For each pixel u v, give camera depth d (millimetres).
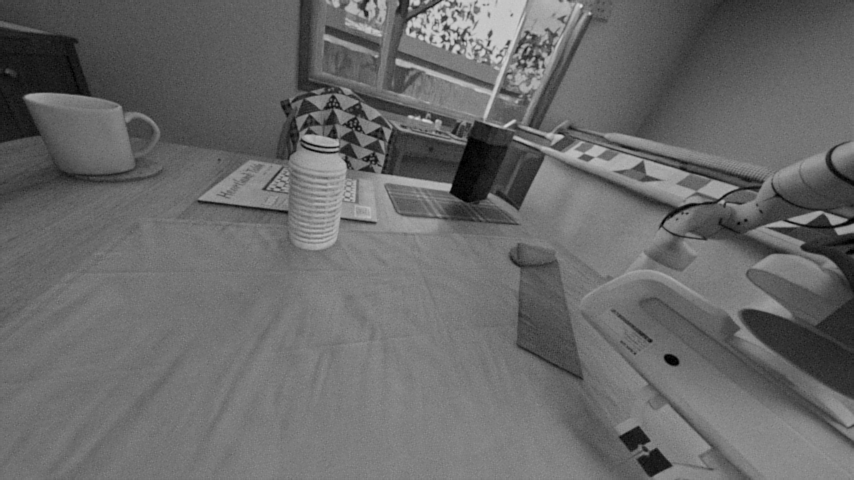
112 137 348
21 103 990
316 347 225
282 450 161
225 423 166
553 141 1717
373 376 216
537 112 2277
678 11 2126
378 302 290
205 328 215
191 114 1534
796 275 138
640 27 2101
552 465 192
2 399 149
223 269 274
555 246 569
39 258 232
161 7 1274
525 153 2211
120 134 357
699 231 603
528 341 294
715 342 178
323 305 267
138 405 162
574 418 229
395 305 292
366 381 211
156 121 1503
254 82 1542
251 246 317
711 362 175
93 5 1208
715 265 988
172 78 1424
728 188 967
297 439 168
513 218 655
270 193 438
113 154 355
